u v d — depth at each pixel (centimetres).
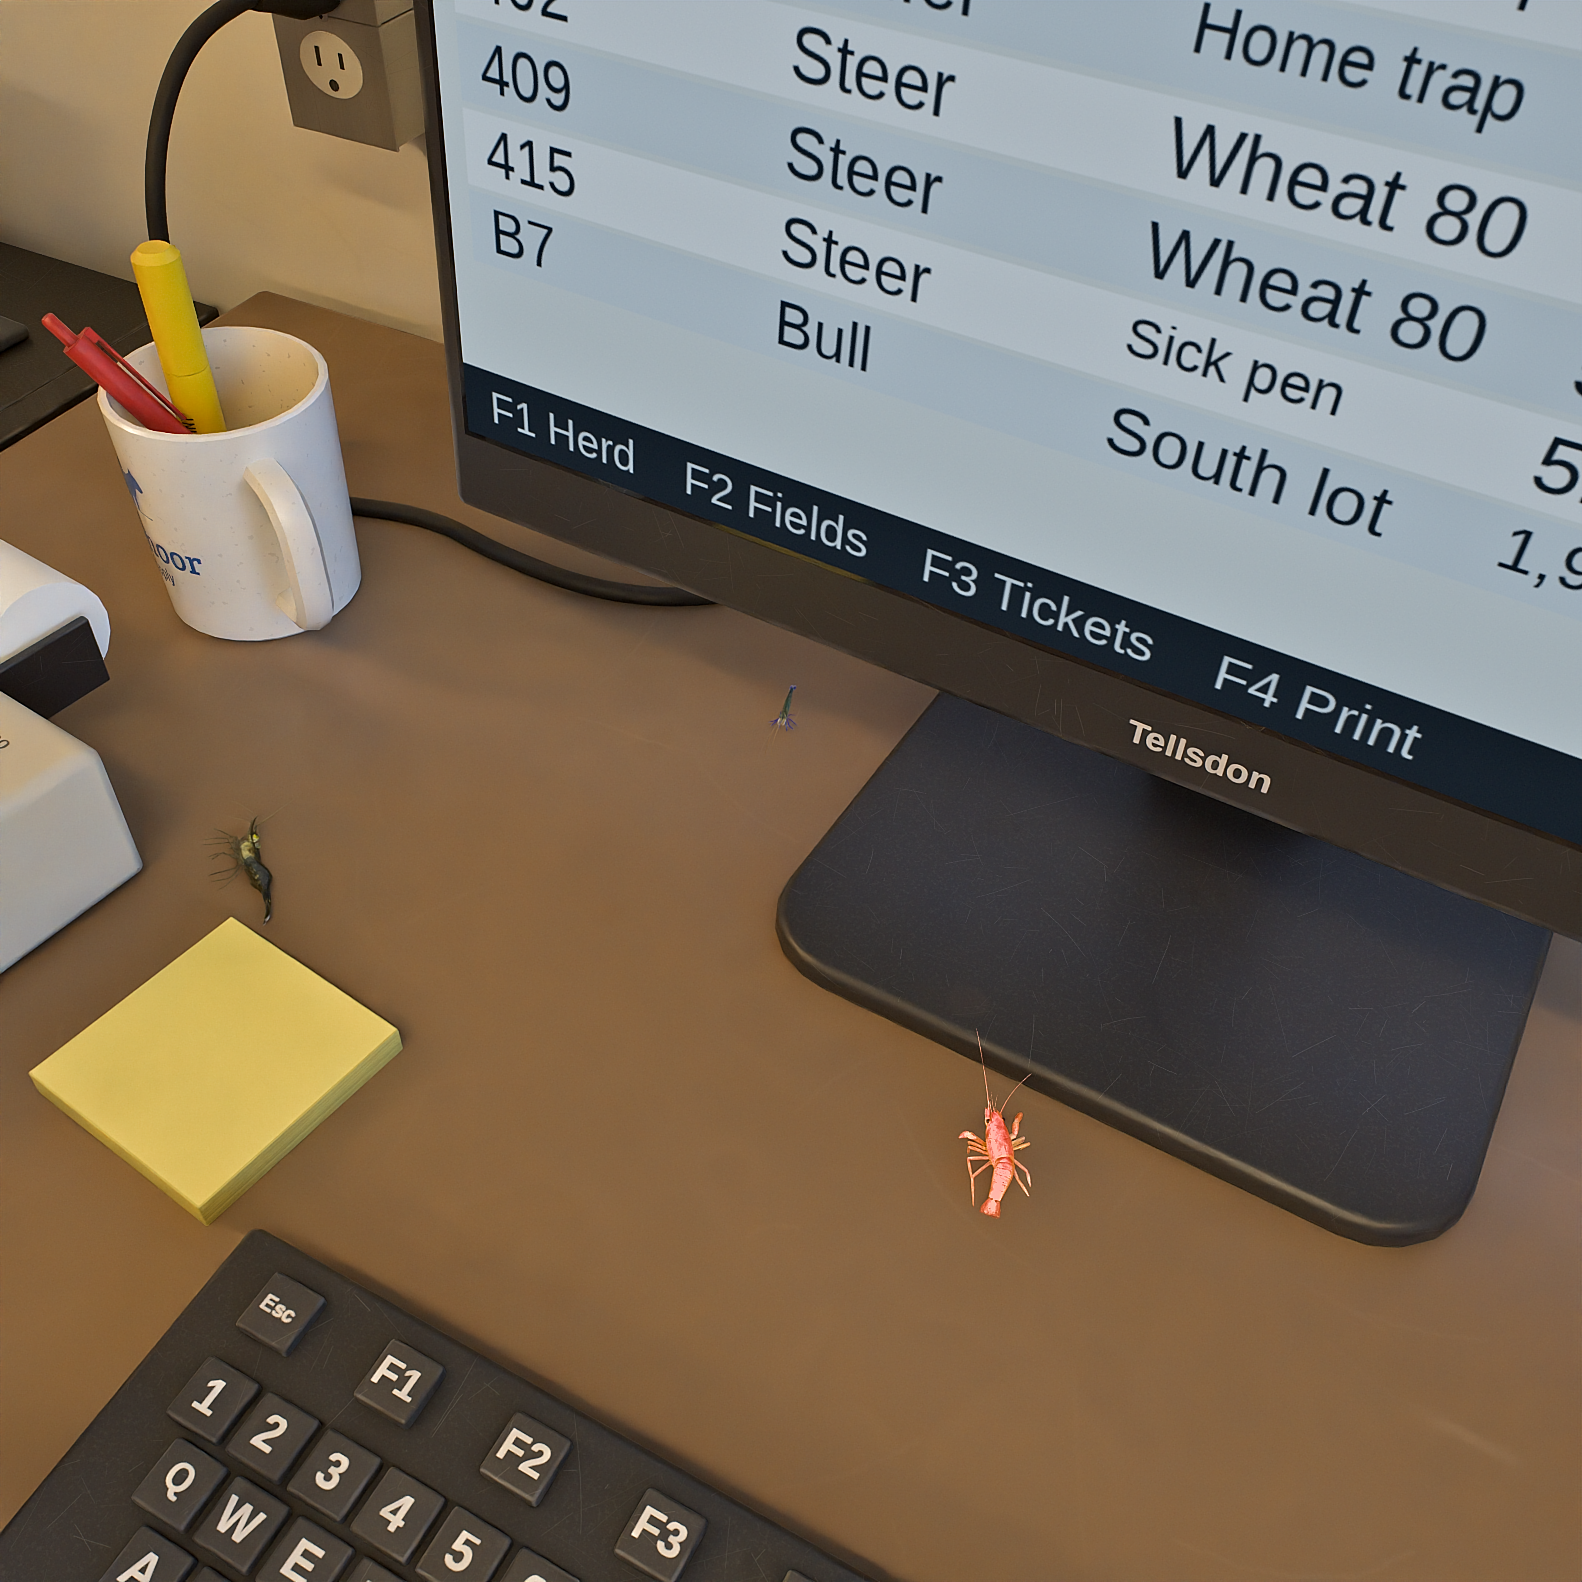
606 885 52.9
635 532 50.1
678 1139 45.9
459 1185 44.6
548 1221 43.9
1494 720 38.5
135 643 61.1
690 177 41.5
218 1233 43.3
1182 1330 42.2
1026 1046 47.3
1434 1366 41.7
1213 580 40.3
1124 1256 43.7
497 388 49.5
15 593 51.4
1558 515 35.0
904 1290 42.8
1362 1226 43.5
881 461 43.5
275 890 52.3
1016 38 35.2
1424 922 51.4
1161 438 38.8
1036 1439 40.0
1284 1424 40.5
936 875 52.1
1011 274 38.4
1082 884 52.1
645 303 44.6
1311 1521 38.7
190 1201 42.9
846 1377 41.0
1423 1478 39.6
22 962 49.8
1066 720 45.5
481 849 53.9
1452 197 32.5
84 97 83.5
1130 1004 48.5
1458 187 32.3
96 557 65.0
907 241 39.3
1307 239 34.4
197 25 61.4
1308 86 32.7
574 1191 44.6
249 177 81.8
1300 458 37.3
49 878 48.7
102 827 49.7
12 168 89.6
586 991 49.7
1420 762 40.2
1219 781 43.9
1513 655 37.4
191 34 61.3
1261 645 40.7
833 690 60.5
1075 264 37.4
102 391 56.3
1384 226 33.4
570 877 53.2
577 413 48.3
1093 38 34.3
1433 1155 45.0
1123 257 36.7
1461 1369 41.7
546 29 41.2
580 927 51.6
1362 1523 38.7
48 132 86.4
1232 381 37.1
